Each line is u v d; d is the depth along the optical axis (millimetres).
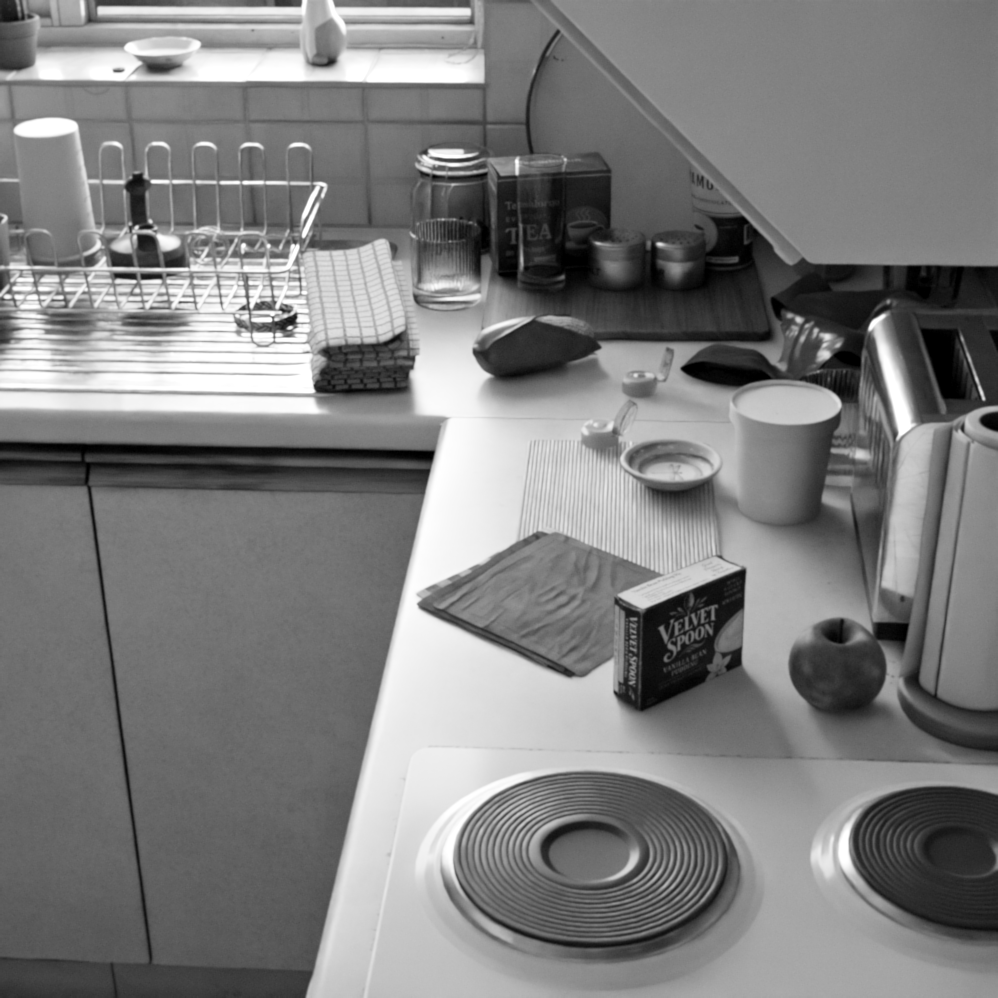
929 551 1315
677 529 1613
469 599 1505
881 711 1357
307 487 1905
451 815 1232
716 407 1860
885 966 1097
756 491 1617
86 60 2423
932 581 1324
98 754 2093
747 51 479
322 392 1897
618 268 2122
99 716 2068
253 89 2320
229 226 2405
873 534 1456
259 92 2321
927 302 1964
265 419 1860
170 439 1876
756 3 473
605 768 1282
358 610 1977
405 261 2273
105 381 1932
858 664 1324
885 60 477
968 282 2182
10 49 2364
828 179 493
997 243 498
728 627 1387
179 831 2138
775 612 1489
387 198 2376
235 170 2373
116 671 2037
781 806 1241
